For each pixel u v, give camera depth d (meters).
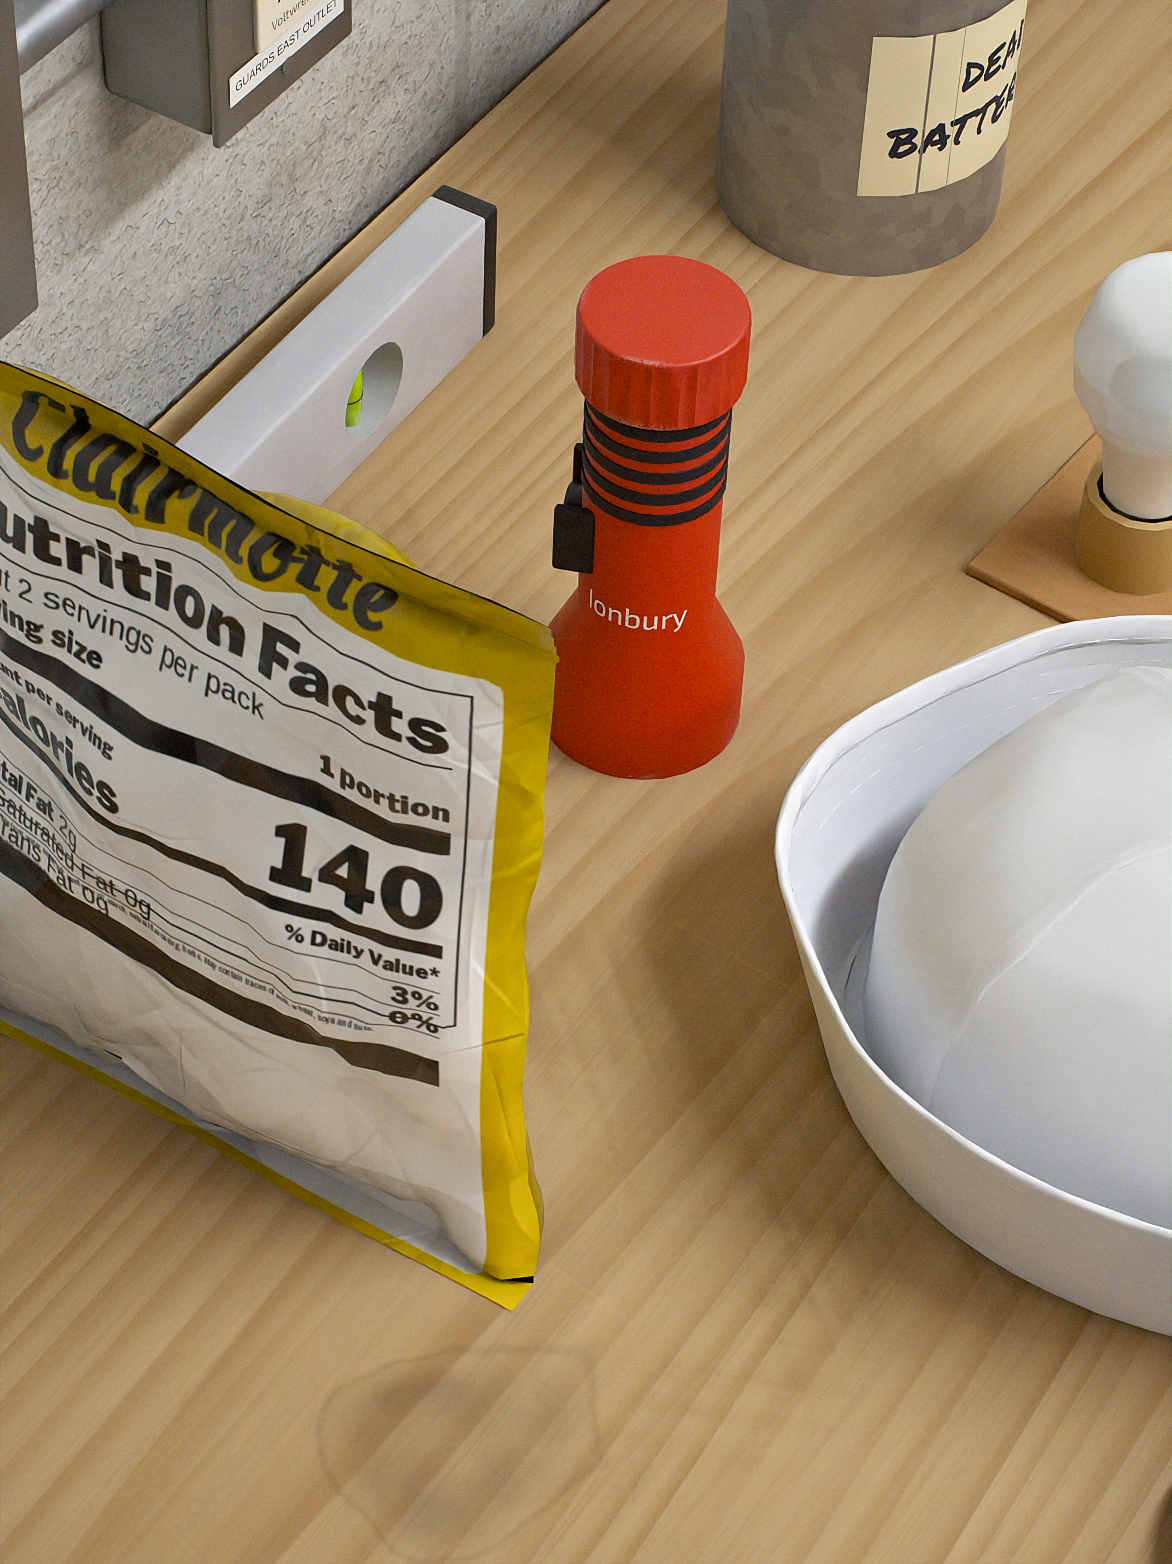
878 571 1.276
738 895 1.179
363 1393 1.055
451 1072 1.022
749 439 1.316
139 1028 1.079
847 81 1.317
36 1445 1.040
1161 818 1.057
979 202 1.376
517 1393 1.057
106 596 0.981
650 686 1.189
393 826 0.967
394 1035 1.016
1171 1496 1.042
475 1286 1.079
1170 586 1.267
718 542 1.174
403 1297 1.077
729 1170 1.110
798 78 1.325
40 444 0.960
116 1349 1.062
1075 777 1.083
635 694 1.190
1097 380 1.205
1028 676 1.175
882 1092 1.056
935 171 1.347
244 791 0.986
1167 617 1.173
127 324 1.303
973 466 1.311
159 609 0.976
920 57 1.309
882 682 1.242
